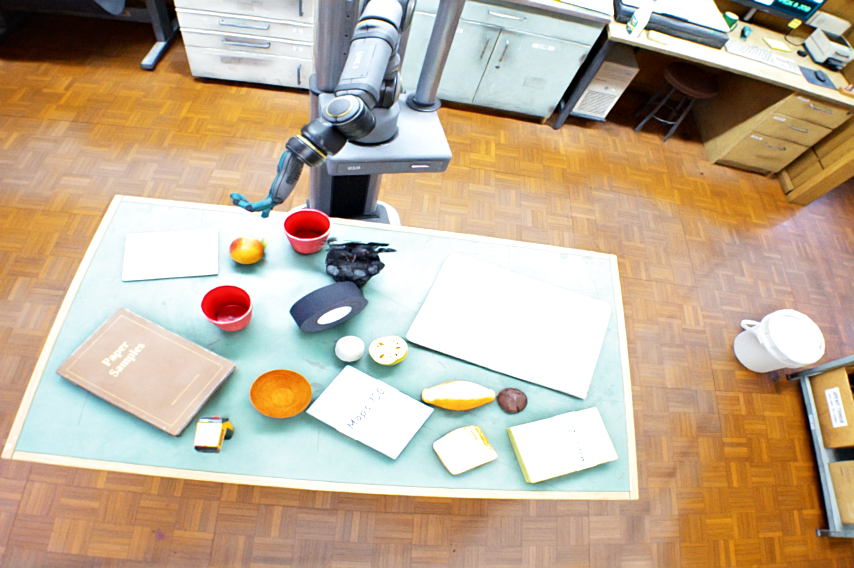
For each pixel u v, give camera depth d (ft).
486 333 3.974
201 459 3.145
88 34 8.023
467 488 3.418
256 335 3.626
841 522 6.130
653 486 6.222
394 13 2.490
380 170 4.038
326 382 3.574
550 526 5.736
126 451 3.059
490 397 3.667
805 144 8.719
